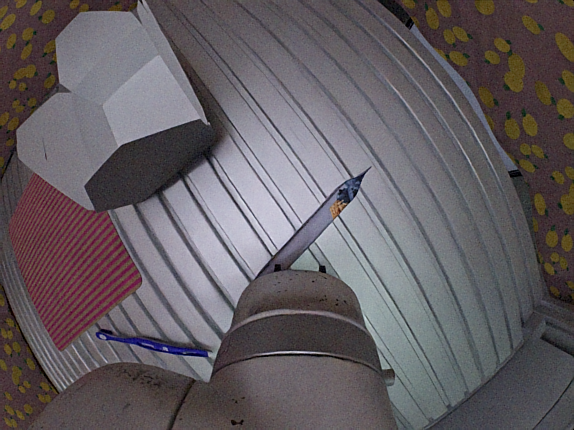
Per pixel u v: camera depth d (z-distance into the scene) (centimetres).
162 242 27.5
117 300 27.6
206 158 27.5
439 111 26.0
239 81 27.1
